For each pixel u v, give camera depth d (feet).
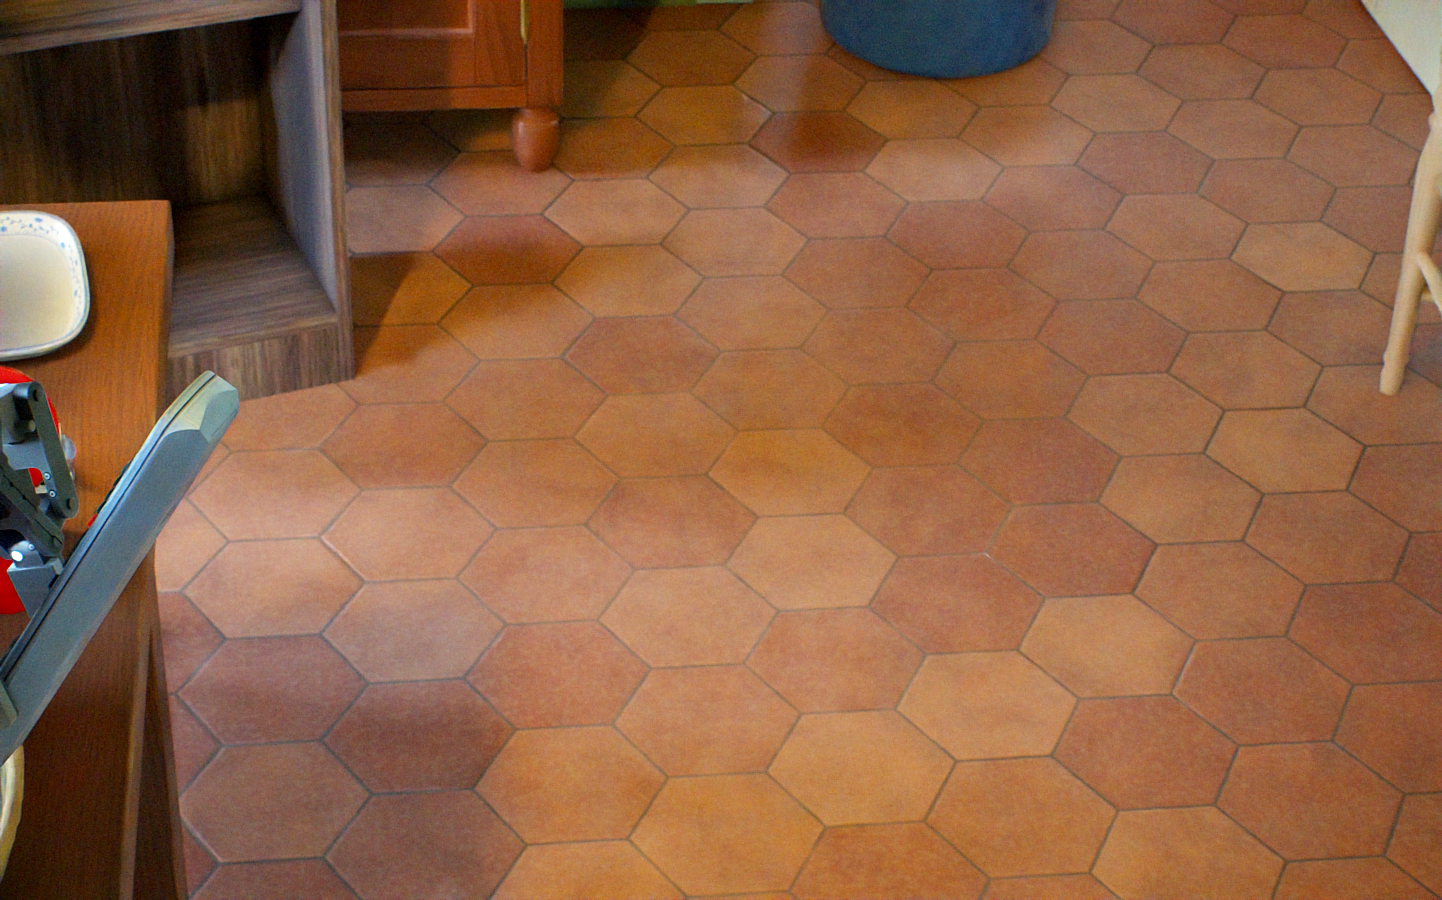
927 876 8.430
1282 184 11.869
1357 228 11.598
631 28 12.801
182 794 8.598
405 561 9.568
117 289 6.291
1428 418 10.497
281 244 10.607
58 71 10.278
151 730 7.106
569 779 8.715
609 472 10.027
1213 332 10.921
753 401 10.422
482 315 10.825
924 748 8.895
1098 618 9.460
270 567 9.514
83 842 4.869
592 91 12.307
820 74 12.513
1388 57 12.836
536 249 11.229
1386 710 9.133
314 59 9.747
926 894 8.368
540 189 11.610
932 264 11.250
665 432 10.240
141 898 7.439
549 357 10.608
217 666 9.088
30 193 10.508
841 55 12.666
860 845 8.527
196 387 3.531
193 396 3.514
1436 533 9.919
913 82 12.484
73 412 5.902
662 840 8.511
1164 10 13.143
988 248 11.365
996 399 10.493
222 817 8.523
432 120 12.043
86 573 3.586
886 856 8.492
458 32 11.259
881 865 8.460
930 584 9.574
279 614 9.313
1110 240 11.451
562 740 8.860
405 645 9.208
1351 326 10.991
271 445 10.082
